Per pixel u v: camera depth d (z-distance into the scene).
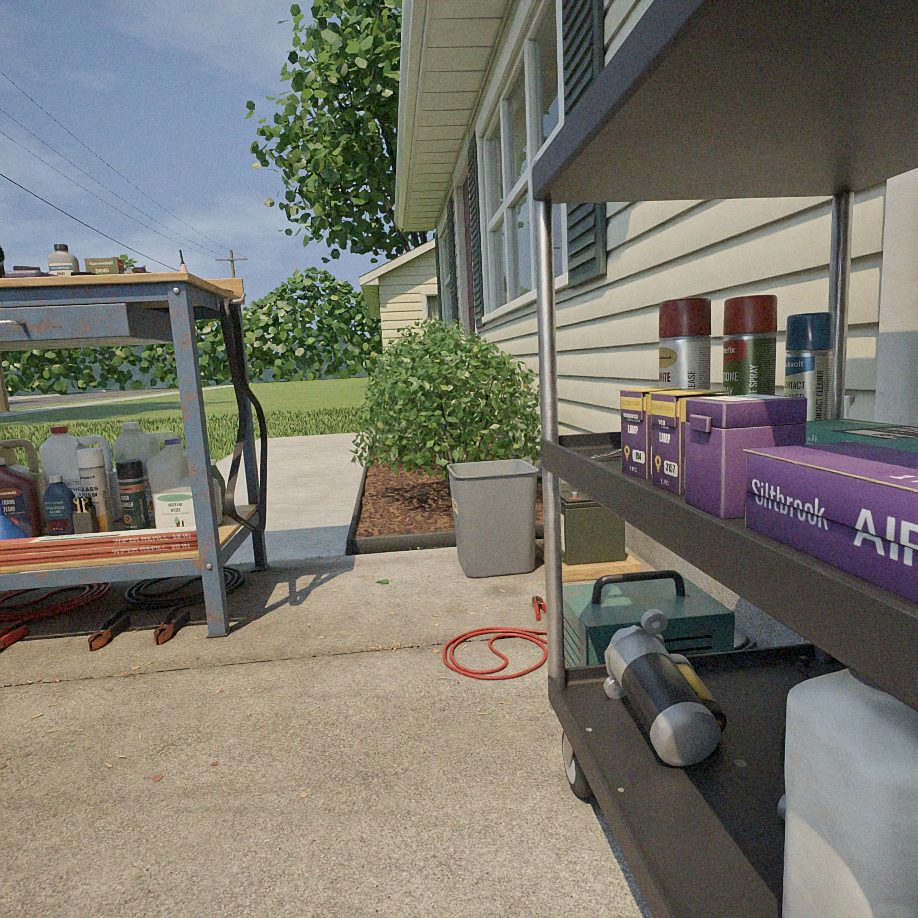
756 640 1.329
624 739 0.785
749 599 0.364
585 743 0.745
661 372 0.819
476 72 3.912
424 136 4.972
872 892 0.362
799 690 0.424
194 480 1.457
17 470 1.803
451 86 4.105
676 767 0.727
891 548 0.322
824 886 0.395
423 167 5.756
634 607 1.094
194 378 1.423
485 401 2.490
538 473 3.257
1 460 1.681
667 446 0.582
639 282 1.787
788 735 0.429
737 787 0.688
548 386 0.834
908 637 0.250
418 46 3.674
